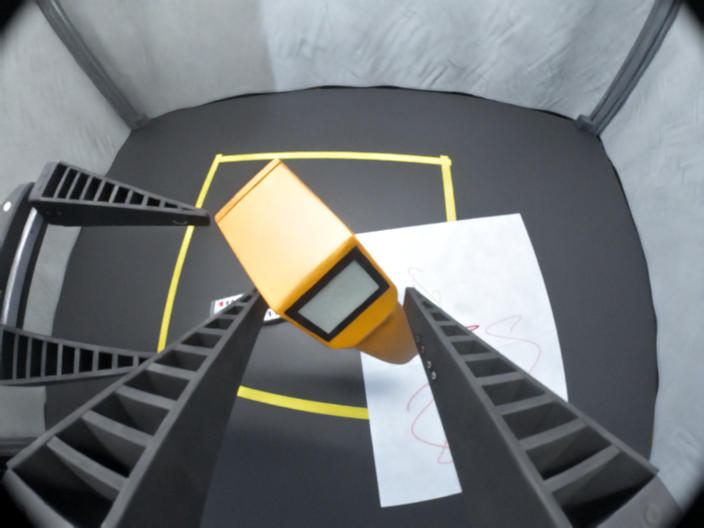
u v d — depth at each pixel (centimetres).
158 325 41.3
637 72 28.5
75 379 6.4
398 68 55.2
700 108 14.8
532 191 45.9
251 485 30.4
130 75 50.3
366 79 58.8
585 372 32.2
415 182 48.1
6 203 5.8
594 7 23.4
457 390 5.9
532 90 50.4
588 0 22.6
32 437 24.2
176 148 59.3
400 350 14.4
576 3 24.7
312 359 37.9
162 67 51.1
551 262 40.2
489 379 5.5
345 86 64.8
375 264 9.4
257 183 10.2
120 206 9.9
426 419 33.3
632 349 31.7
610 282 37.3
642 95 30.8
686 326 23.3
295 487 30.3
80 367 6.6
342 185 49.0
